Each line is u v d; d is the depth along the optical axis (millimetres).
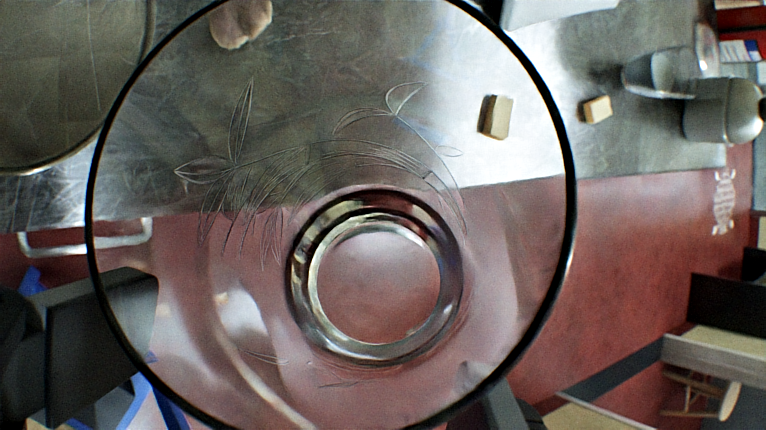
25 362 62
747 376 2072
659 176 2384
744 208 3178
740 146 3059
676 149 881
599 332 2209
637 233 2303
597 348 2216
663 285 2509
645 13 805
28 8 352
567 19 689
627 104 779
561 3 620
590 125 727
